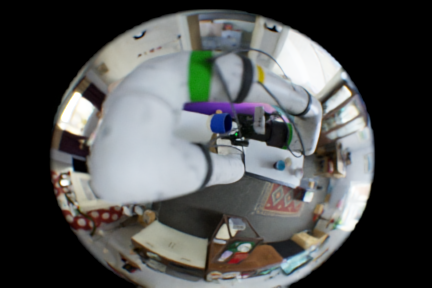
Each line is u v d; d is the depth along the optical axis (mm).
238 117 308
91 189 666
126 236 598
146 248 462
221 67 82
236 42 886
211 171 153
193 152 126
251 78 93
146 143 65
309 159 1432
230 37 716
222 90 117
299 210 1192
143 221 1171
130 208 1240
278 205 1272
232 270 376
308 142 178
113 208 828
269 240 1082
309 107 121
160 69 62
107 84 937
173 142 102
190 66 77
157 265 315
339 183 834
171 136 105
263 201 1310
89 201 405
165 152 83
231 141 283
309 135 170
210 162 154
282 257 431
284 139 215
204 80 98
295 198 1250
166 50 529
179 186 100
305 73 801
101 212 512
